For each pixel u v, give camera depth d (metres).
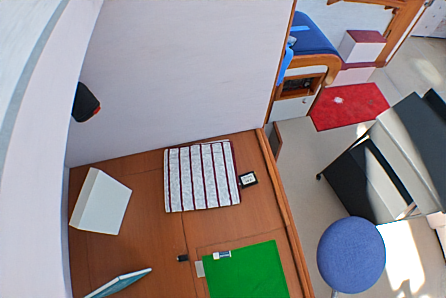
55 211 0.136
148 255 0.672
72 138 0.644
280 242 0.685
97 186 0.558
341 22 1.577
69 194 0.767
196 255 0.673
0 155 0.094
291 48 1.186
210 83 0.584
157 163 0.822
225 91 0.630
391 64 2.263
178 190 0.749
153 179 0.794
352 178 1.211
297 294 0.603
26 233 0.101
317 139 1.796
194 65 0.511
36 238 0.109
